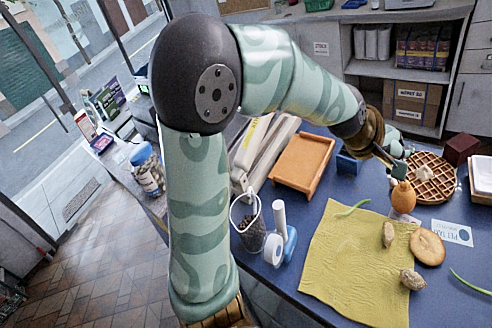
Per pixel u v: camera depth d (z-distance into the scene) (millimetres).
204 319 237
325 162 822
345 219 715
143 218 2545
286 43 187
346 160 791
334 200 769
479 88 1549
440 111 1949
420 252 562
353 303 564
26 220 2471
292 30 2171
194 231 197
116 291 2041
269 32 183
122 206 2812
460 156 658
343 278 611
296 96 208
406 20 1545
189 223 194
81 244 2626
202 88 145
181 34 143
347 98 262
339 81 260
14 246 2395
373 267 599
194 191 181
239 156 847
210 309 232
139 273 2091
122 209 2774
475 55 1476
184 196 184
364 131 303
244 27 175
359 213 709
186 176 176
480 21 1387
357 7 1770
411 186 632
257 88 175
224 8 3147
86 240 2640
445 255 544
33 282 2489
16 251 2414
